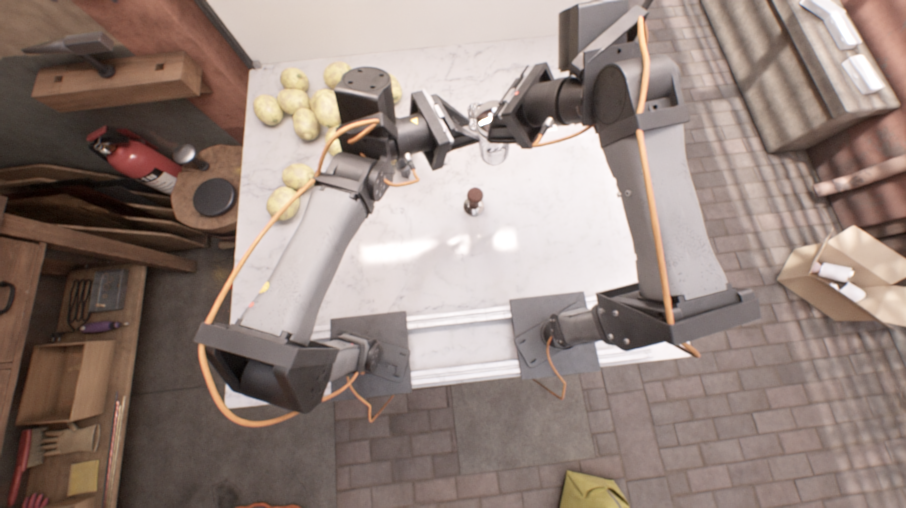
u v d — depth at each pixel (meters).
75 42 0.773
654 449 1.474
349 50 0.951
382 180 0.391
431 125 0.432
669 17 2.159
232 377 0.299
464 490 1.443
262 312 0.285
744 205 1.786
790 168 1.843
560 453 1.475
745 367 1.565
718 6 2.055
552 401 1.534
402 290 0.776
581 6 0.304
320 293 0.322
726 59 2.054
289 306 0.290
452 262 0.792
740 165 1.853
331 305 0.768
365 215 0.386
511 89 0.429
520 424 1.510
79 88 0.870
